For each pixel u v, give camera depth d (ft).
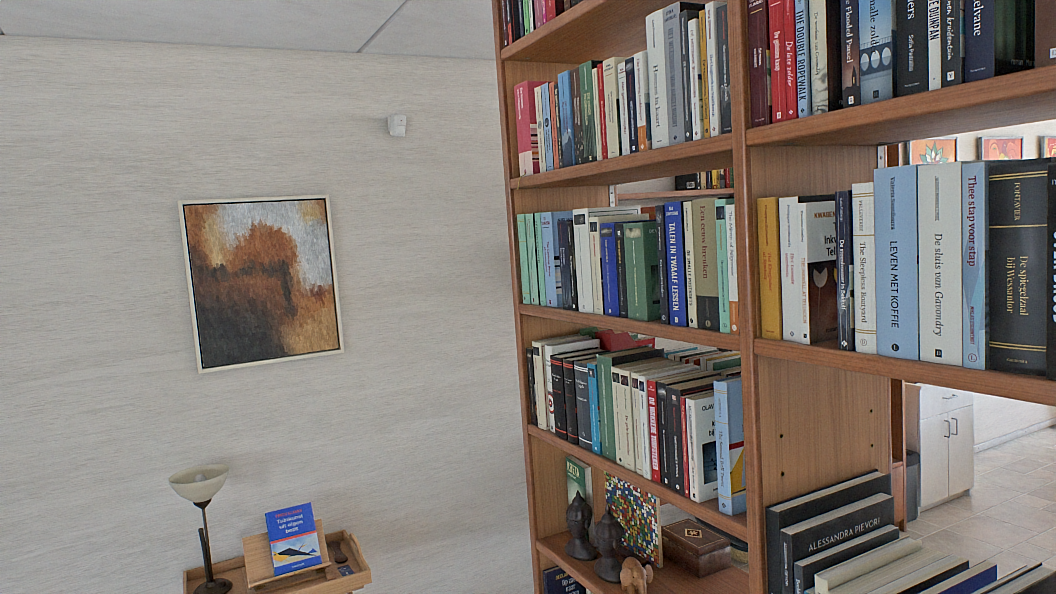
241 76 8.700
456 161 10.089
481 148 10.258
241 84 8.706
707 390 4.292
